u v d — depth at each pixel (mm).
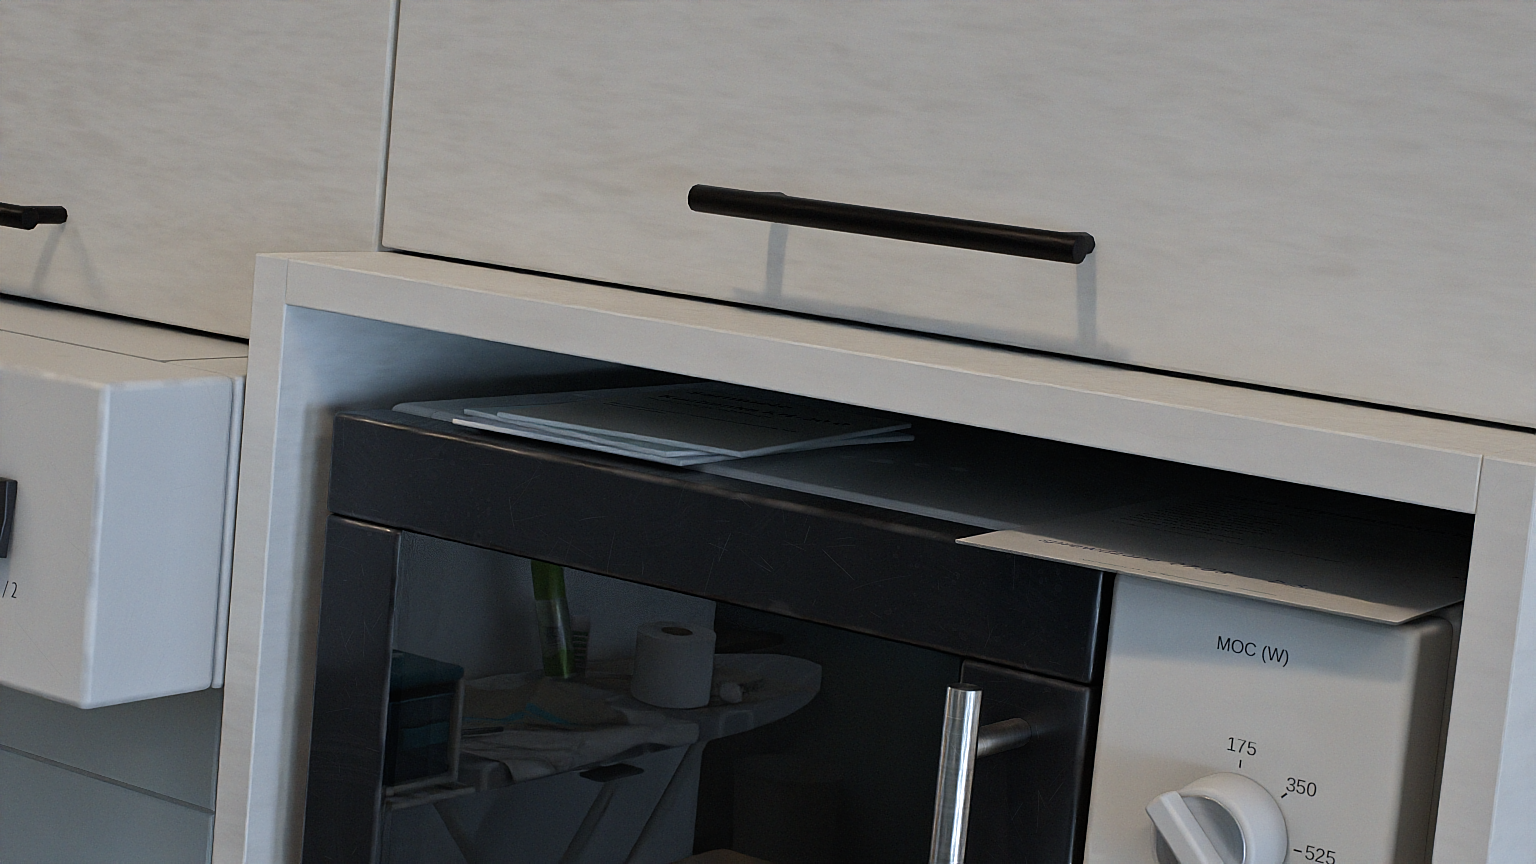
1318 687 948
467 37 1207
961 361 1025
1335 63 995
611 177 1170
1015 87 1065
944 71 1081
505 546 1135
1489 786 905
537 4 1186
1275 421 938
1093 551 996
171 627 1181
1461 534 1112
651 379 1374
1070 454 1242
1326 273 1001
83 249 1341
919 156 1089
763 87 1127
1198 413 953
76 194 1341
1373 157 990
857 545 1044
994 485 1134
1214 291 1025
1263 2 1009
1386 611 935
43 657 1162
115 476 1145
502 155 1200
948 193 1083
